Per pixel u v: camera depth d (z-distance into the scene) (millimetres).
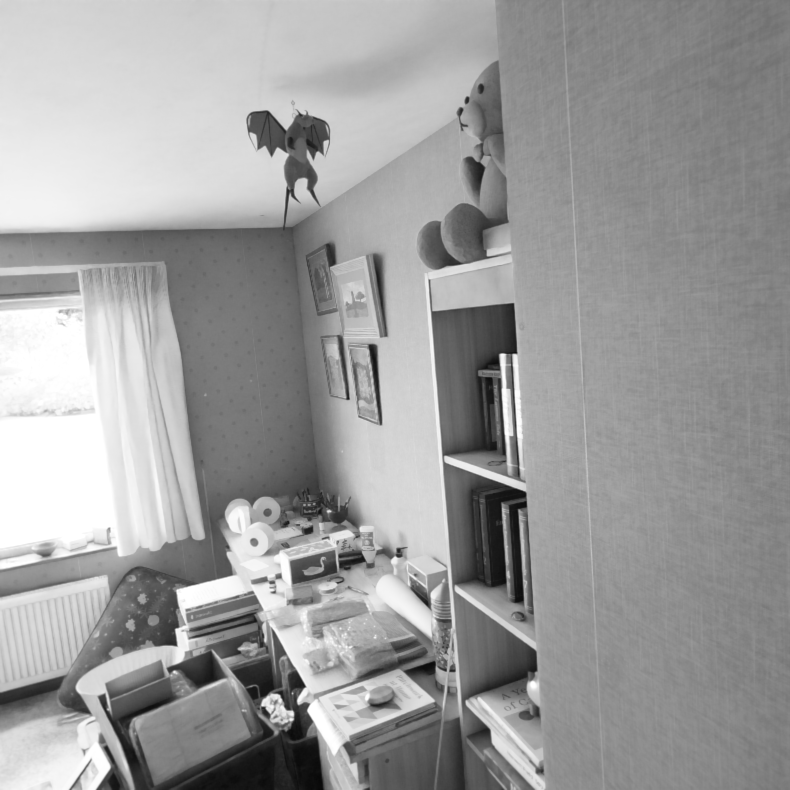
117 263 3352
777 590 550
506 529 1573
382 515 2983
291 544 3078
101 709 2209
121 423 3407
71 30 1210
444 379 1670
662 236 616
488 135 1431
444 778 1809
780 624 551
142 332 3394
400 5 1222
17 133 1754
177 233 3529
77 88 1484
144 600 3373
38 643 3310
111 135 1839
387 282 2590
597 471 745
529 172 791
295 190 2783
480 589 1682
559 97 725
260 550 3024
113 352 3338
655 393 648
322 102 1716
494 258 1341
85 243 3351
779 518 540
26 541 3476
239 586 3032
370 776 1718
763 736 581
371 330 2727
